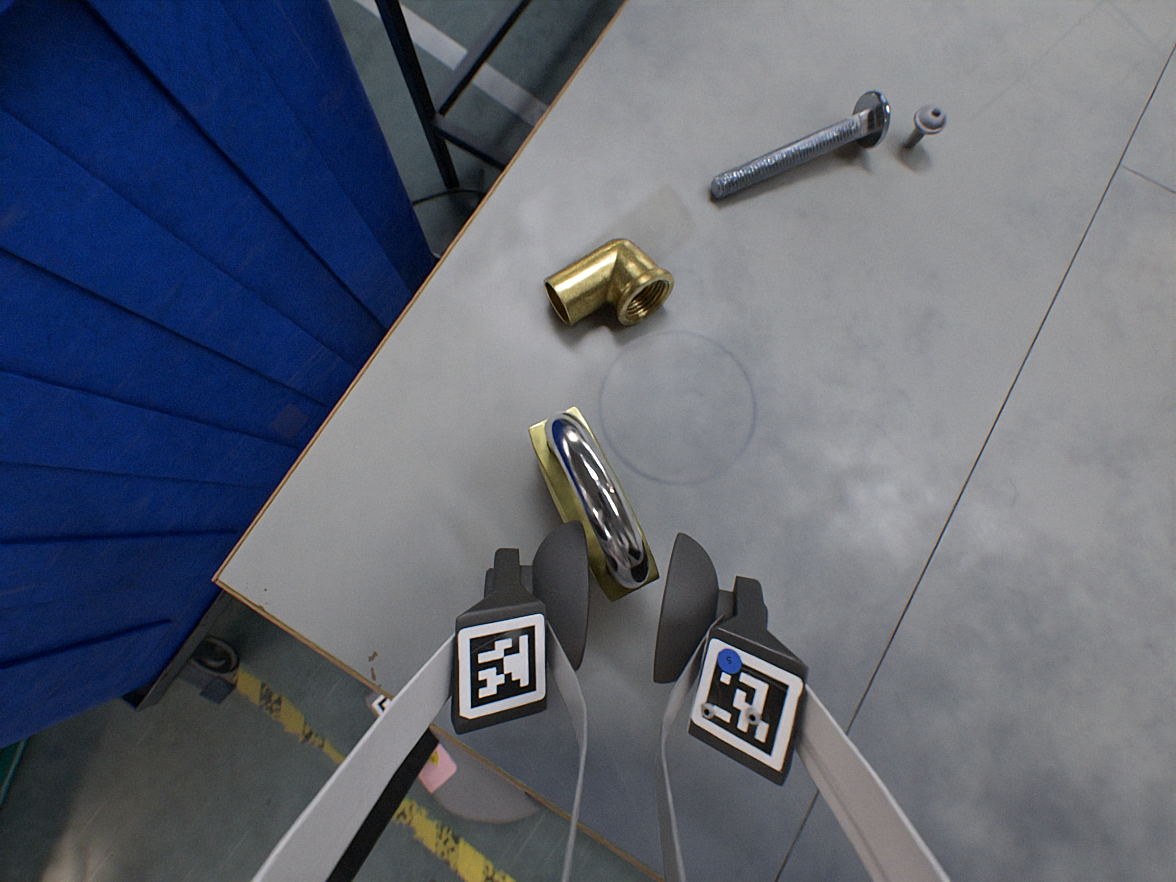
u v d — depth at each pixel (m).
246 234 0.452
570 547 0.119
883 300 0.205
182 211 0.389
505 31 0.917
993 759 0.177
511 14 0.906
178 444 0.508
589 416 0.195
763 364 0.200
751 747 0.090
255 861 0.840
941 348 0.202
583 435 0.112
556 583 0.115
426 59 1.101
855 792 0.072
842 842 0.172
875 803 0.067
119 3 0.284
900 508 0.191
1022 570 0.188
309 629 0.181
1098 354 0.202
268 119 0.401
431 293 0.203
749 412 0.196
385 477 0.190
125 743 0.867
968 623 0.184
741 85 0.221
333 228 0.533
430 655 0.180
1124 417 0.198
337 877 0.433
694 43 0.224
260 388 0.584
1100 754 0.178
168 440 0.493
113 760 0.863
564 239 0.207
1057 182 0.215
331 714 0.879
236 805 0.854
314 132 0.456
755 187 0.213
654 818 0.172
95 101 0.305
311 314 0.592
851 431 0.196
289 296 0.543
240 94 0.370
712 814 0.173
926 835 0.173
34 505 0.416
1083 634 0.184
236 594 0.183
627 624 0.183
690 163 0.214
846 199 0.212
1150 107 0.222
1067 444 0.196
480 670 0.093
